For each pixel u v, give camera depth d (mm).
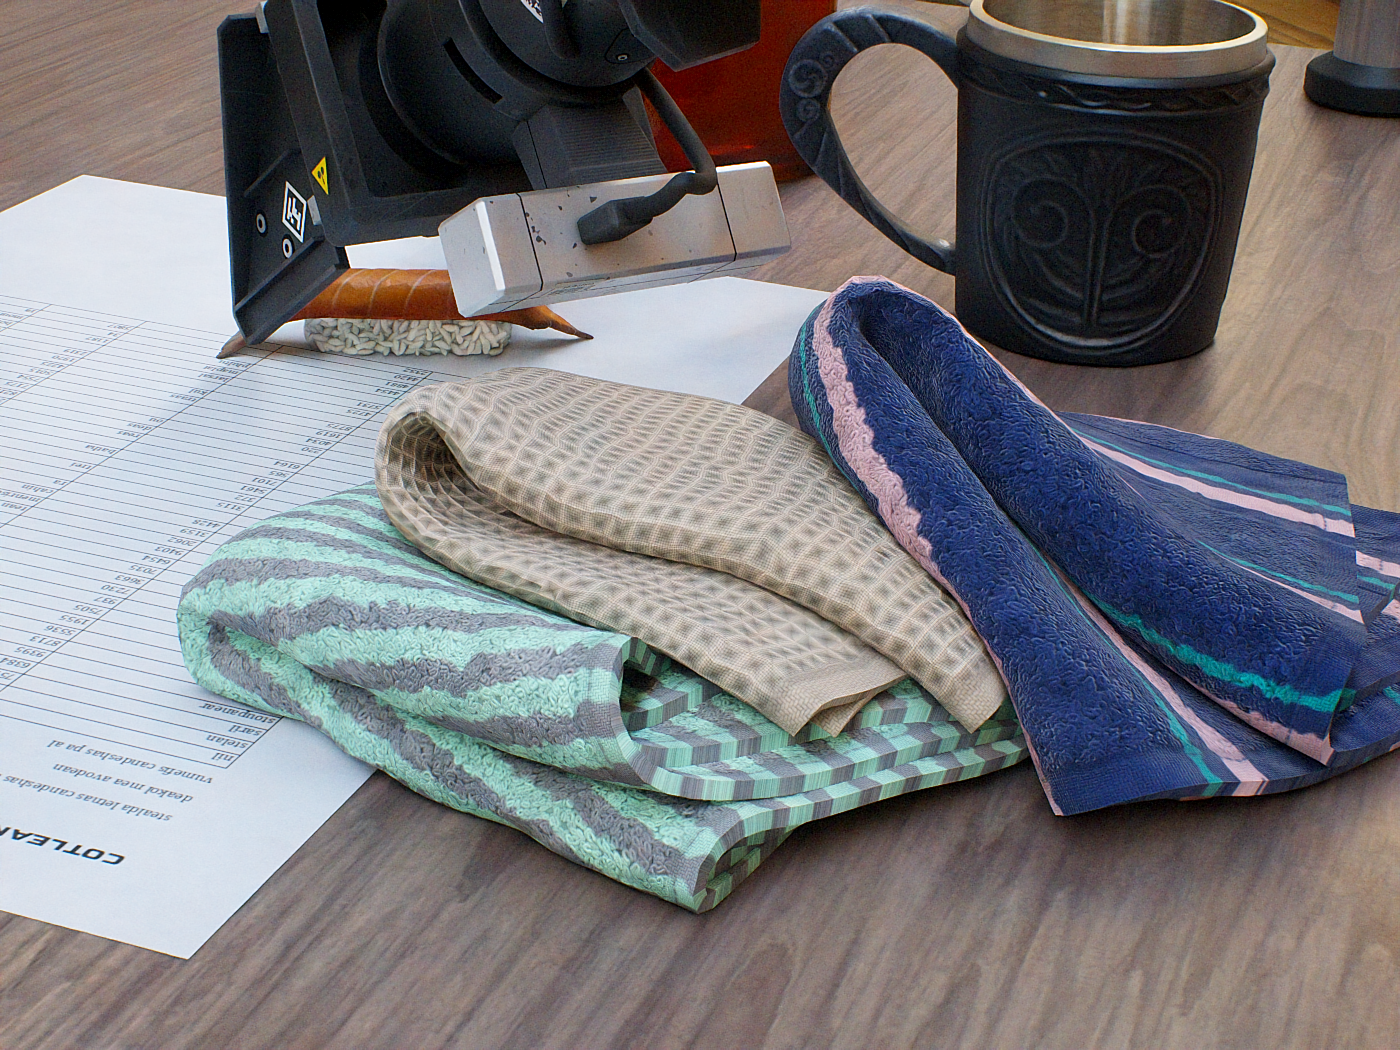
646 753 492
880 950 482
